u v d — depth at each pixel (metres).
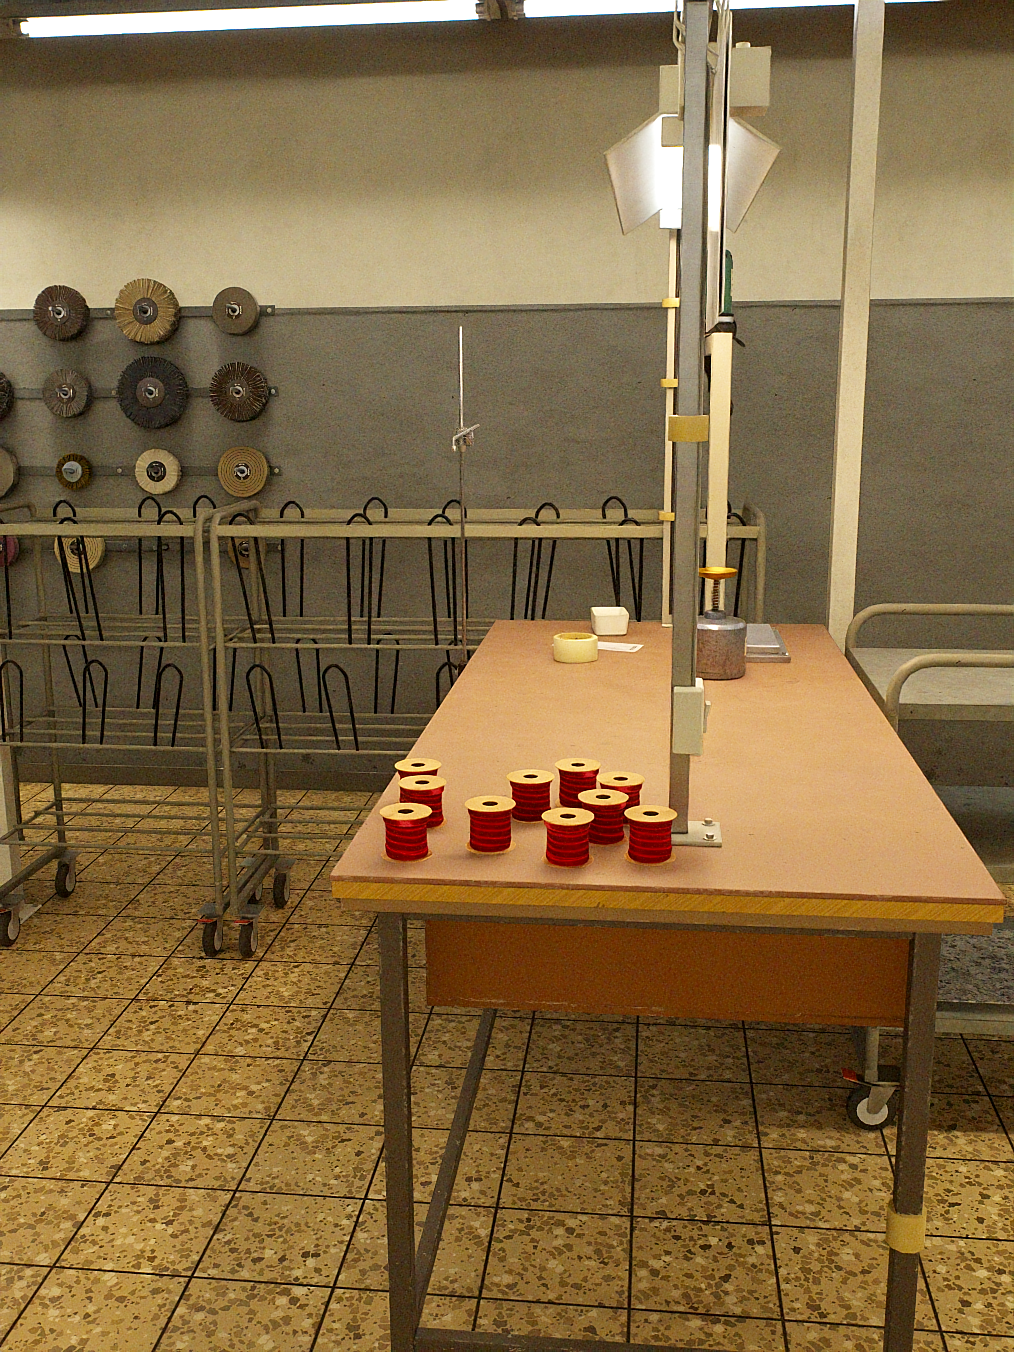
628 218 2.622
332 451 4.700
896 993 1.738
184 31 4.445
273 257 4.575
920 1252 2.336
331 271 4.562
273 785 3.864
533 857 1.637
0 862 3.781
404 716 3.761
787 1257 2.326
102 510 3.750
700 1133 2.708
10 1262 2.331
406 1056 1.721
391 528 3.245
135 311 4.608
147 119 4.523
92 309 4.684
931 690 2.605
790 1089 2.871
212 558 3.299
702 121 1.510
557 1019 3.193
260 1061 3.009
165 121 4.517
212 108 4.490
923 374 4.410
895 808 1.809
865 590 4.588
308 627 3.600
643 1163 2.607
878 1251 2.340
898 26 4.189
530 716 2.314
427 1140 2.692
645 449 4.570
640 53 4.295
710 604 2.840
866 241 3.147
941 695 2.564
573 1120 2.760
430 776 1.782
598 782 1.936
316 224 4.533
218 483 4.774
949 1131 2.707
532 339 4.533
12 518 4.895
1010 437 4.421
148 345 4.693
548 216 4.439
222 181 4.539
